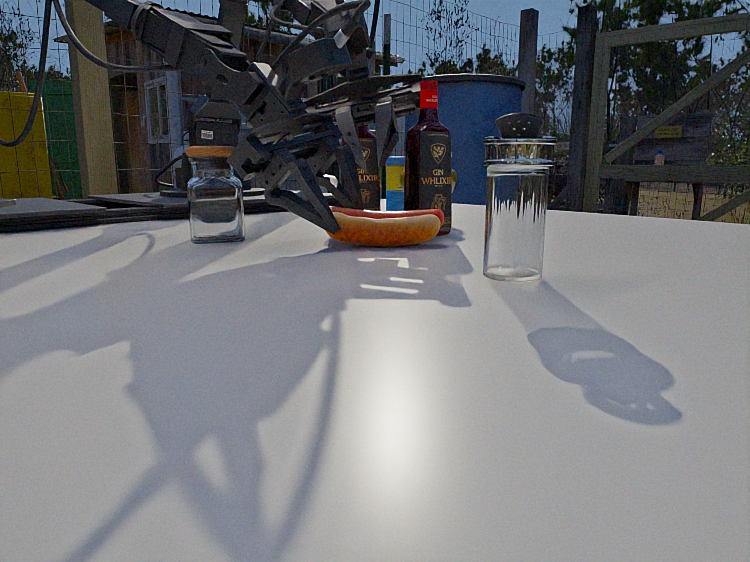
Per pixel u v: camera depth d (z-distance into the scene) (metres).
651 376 0.206
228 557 0.109
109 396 0.187
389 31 2.524
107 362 0.219
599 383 0.199
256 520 0.121
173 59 0.525
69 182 6.664
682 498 0.128
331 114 0.629
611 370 0.212
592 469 0.142
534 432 0.163
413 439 0.159
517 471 0.142
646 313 0.295
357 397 0.188
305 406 0.180
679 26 2.800
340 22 0.563
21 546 0.111
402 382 0.201
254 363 0.220
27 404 0.179
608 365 0.217
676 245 0.557
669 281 0.379
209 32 0.544
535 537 0.116
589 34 3.104
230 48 0.536
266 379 0.203
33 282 0.371
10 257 0.475
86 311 0.297
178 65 0.529
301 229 0.684
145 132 5.897
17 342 0.243
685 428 0.164
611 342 0.246
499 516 0.123
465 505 0.127
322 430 0.164
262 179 0.500
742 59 2.624
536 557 0.110
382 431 0.163
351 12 0.562
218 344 0.243
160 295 0.334
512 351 0.234
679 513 0.123
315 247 0.533
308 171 0.492
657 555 0.109
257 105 0.519
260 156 0.464
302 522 0.121
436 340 0.249
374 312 0.297
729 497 0.128
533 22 3.357
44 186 2.803
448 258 0.471
